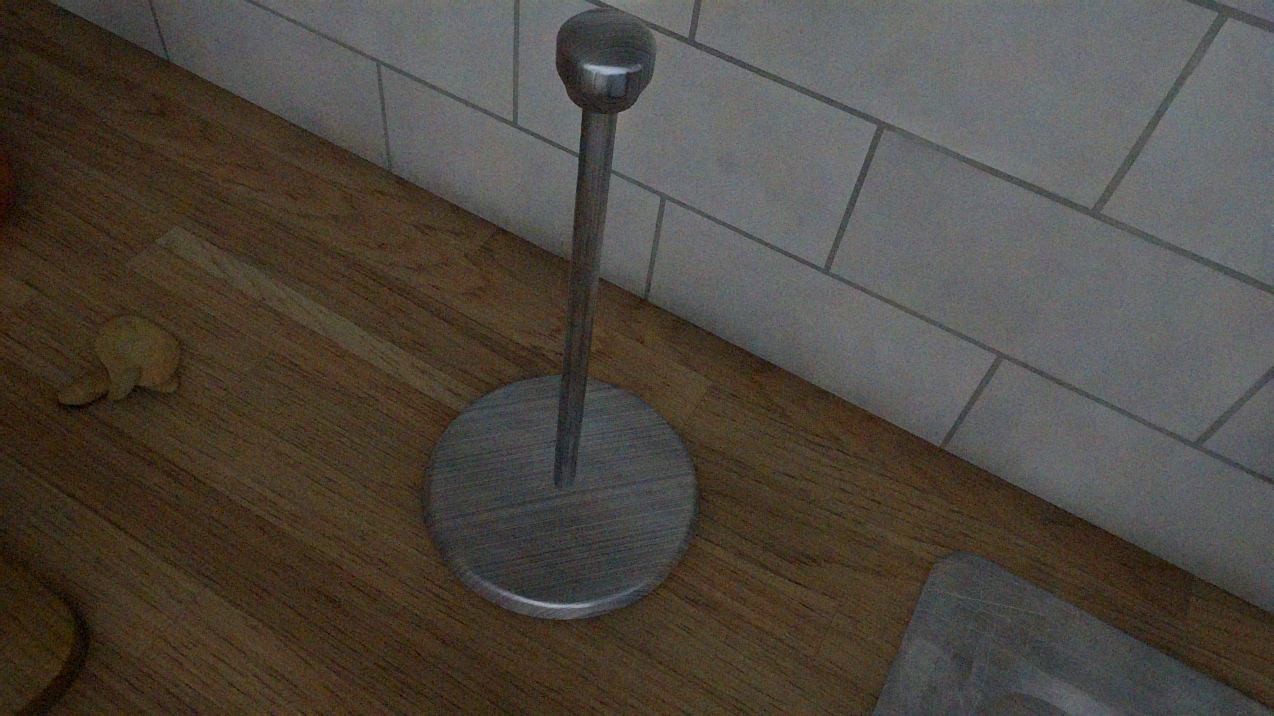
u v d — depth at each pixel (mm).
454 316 595
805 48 443
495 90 561
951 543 535
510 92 556
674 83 493
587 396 554
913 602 511
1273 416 448
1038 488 555
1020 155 425
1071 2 372
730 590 503
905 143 449
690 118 503
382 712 447
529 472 517
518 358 580
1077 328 469
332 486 515
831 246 513
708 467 548
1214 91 368
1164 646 511
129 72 700
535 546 492
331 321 582
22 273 578
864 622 500
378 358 569
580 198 355
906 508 546
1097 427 504
